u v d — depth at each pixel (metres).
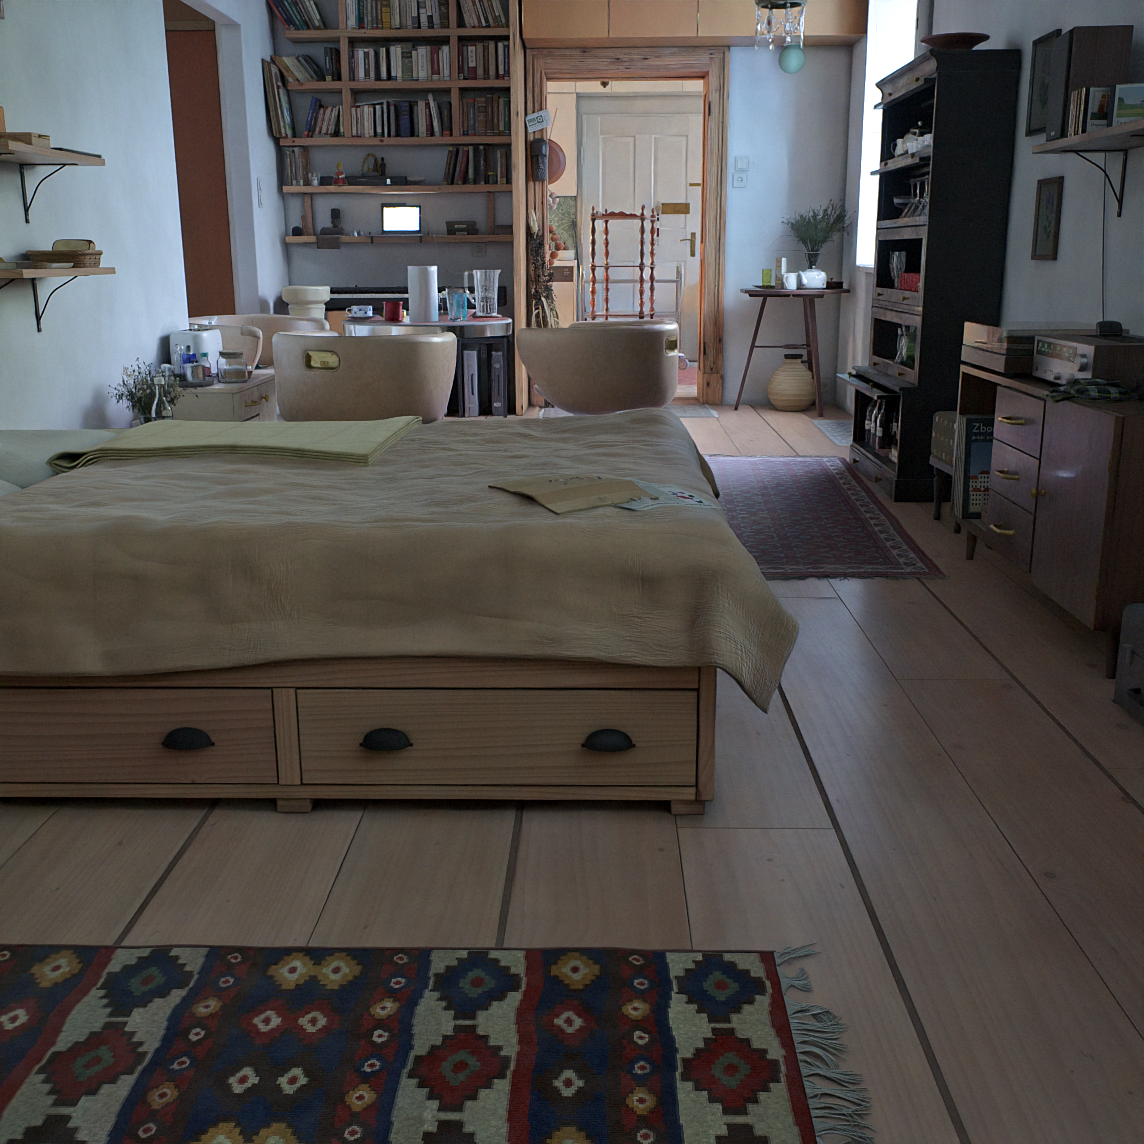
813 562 3.982
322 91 7.711
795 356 7.742
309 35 7.492
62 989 1.694
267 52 7.538
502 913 1.894
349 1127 1.422
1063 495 3.008
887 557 4.041
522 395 7.627
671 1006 1.645
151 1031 1.599
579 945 1.802
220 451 2.899
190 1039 1.583
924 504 4.915
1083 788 2.316
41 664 2.138
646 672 2.140
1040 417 3.166
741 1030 1.595
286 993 1.681
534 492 2.315
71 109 4.307
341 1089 1.487
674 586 2.122
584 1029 1.593
